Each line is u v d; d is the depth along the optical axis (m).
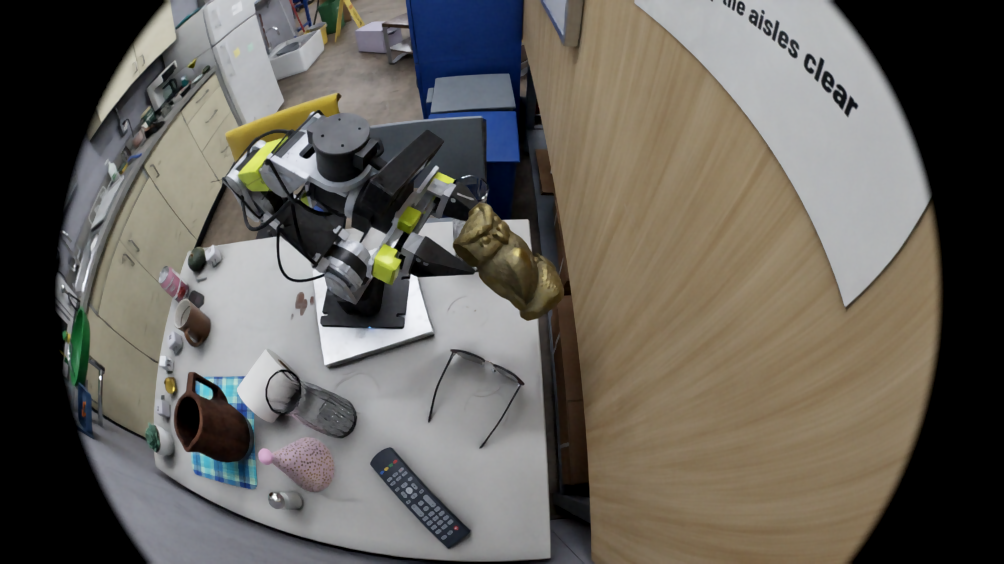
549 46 0.702
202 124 1.469
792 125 0.108
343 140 0.290
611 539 0.380
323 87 2.518
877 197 0.061
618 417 0.406
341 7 2.788
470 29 1.189
